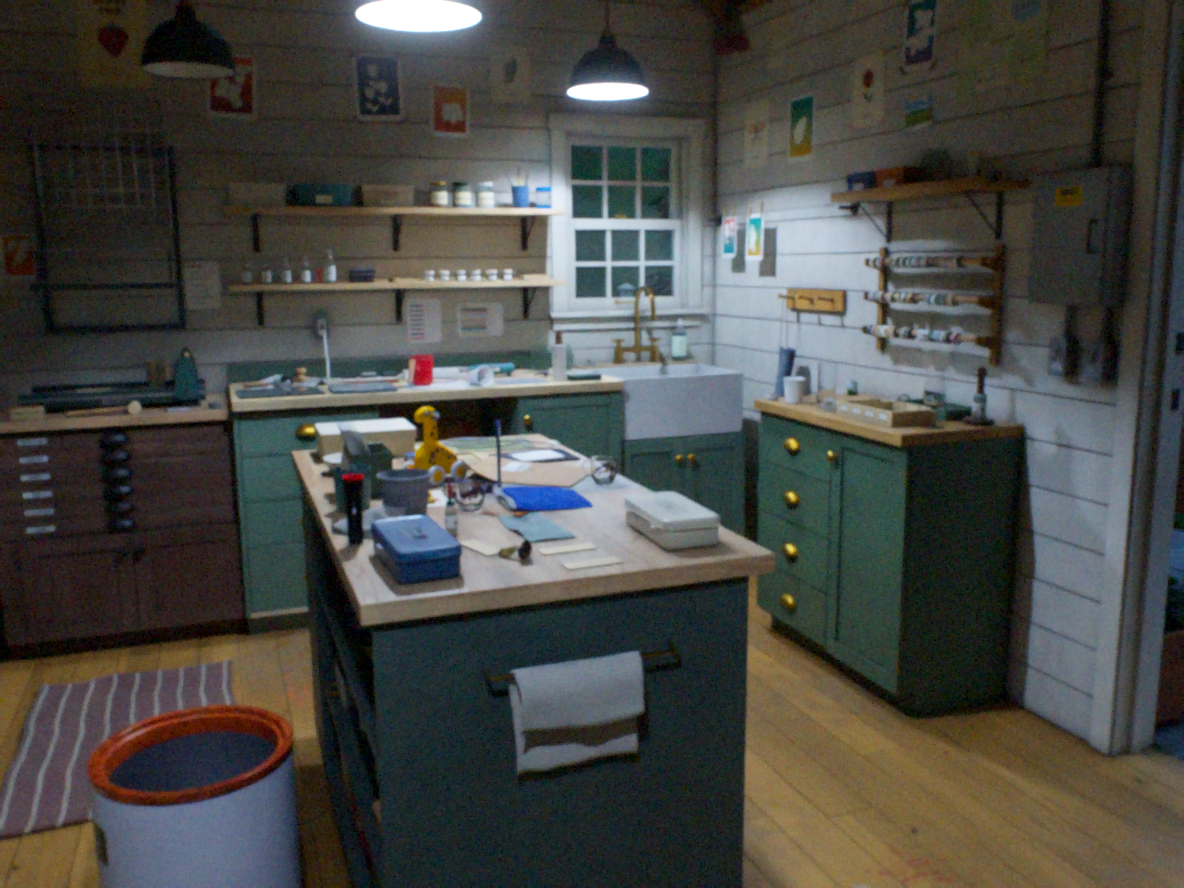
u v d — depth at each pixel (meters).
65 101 3.774
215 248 4.035
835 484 3.239
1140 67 2.565
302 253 4.154
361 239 4.229
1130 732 2.787
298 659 3.544
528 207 4.313
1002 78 3.011
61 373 3.907
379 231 4.249
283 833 1.697
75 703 3.175
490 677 1.546
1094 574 2.811
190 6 3.284
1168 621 2.943
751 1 4.337
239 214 4.005
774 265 4.307
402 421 2.704
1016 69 2.957
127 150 3.821
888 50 3.520
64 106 3.775
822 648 3.496
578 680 1.579
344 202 3.994
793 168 4.119
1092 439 2.789
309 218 4.144
